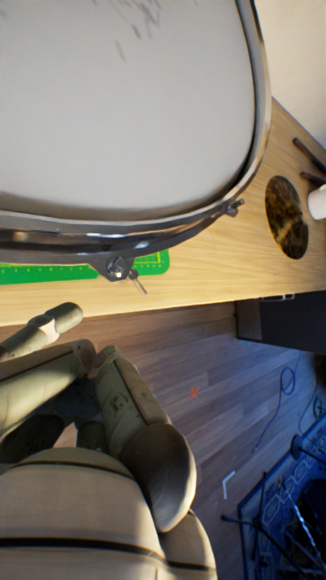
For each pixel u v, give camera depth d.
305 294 1.225
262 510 1.629
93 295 0.219
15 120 0.068
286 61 0.473
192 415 1.339
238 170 0.144
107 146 0.086
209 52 0.139
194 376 1.386
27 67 0.072
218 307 1.602
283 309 1.342
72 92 0.080
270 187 0.476
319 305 1.157
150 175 0.098
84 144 0.081
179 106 0.115
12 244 0.068
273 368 1.958
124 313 1.146
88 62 0.086
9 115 0.067
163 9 0.117
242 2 0.169
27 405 0.052
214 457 1.409
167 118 0.109
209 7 0.145
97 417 0.087
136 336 1.172
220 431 1.467
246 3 0.167
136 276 0.202
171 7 0.121
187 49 0.125
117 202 0.086
